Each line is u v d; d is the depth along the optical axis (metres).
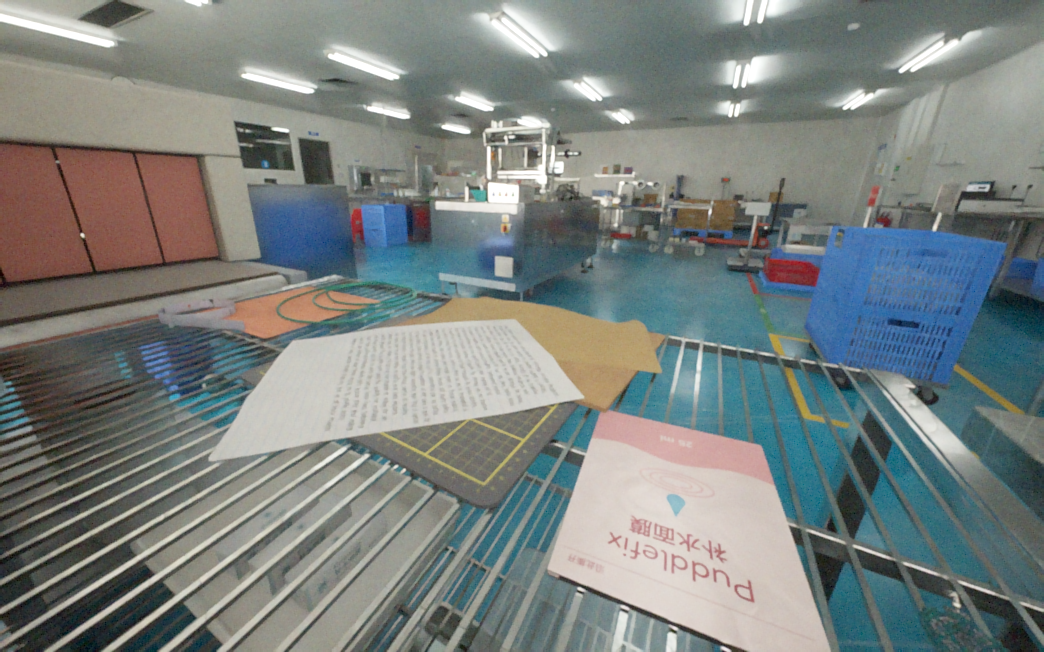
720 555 0.186
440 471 0.239
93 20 4.293
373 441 0.266
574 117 9.466
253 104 8.333
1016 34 4.229
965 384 1.957
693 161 10.627
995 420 0.338
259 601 0.455
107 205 0.659
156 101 0.680
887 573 0.196
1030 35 4.249
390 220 6.120
